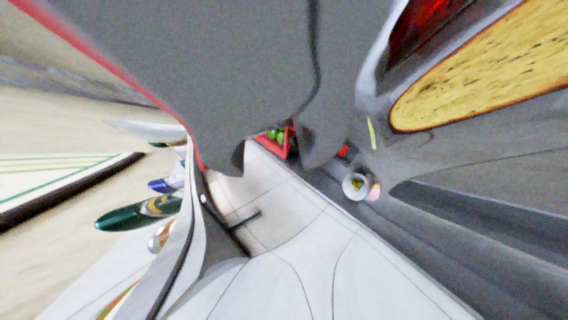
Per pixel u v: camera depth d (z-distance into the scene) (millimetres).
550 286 251
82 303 240
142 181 434
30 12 78
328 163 516
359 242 282
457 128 196
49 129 721
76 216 350
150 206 226
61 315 238
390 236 290
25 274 284
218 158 59
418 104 190
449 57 175
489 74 171
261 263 233
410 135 216
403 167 243
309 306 200
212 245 125
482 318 245
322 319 197
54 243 312
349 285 221
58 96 1200
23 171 462
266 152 647
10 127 699
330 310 202
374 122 273
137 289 110
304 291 206
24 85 118
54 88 119
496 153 197
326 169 538
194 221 143
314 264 238
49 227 338
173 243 125
